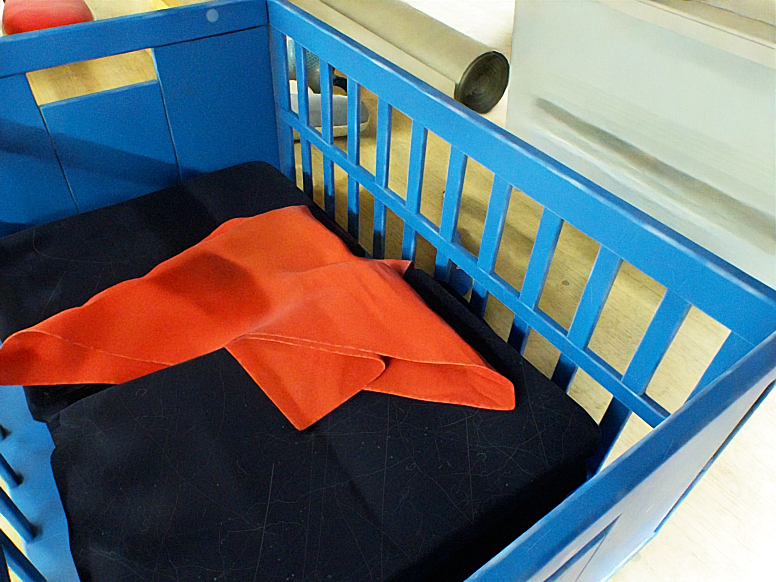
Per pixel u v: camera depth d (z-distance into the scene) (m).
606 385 0.411
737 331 0.312
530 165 0.388
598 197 0.354
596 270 0.380
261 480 0.335
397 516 0.321
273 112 0.678
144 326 0.458
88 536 0.315
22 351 0.438
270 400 0.376
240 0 0.581
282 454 0.348
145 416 0.362
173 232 0.547
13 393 0.496
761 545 0.448
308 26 0.550
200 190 0.596
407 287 0.441
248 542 0.309
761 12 0.547
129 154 0.606
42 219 0.591
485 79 0.921
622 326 0.610
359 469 0.342
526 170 0.393
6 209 0.565
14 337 0.429
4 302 0.486
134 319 0.458
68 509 0.344
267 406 0.372
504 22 1.251
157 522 0.316
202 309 0.472
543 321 0.441
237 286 0.492
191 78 0.598
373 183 0.567
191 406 0.369
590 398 0.541
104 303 0.451
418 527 0.317
